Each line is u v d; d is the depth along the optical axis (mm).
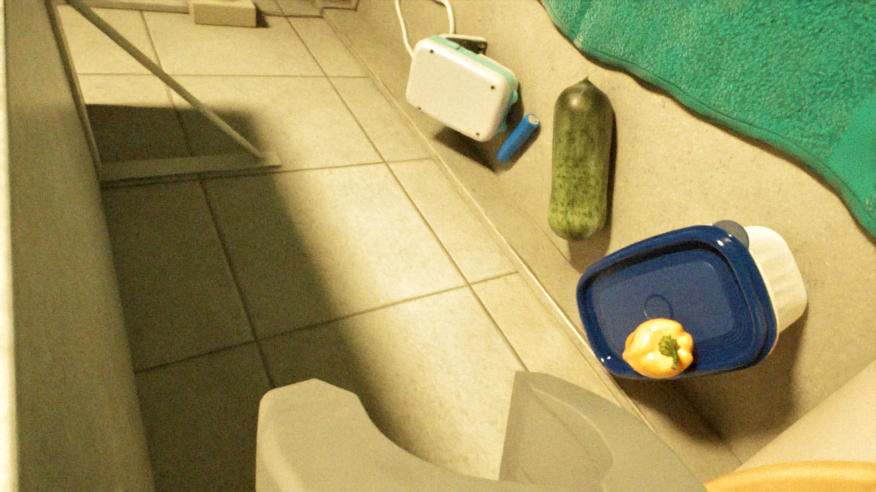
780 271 312
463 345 421
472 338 429
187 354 347
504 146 544
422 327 422
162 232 414
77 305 176
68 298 163
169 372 334
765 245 314
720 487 163
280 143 542
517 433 163
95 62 549
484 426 373
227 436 316
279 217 464
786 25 307
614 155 444
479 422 374
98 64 548
